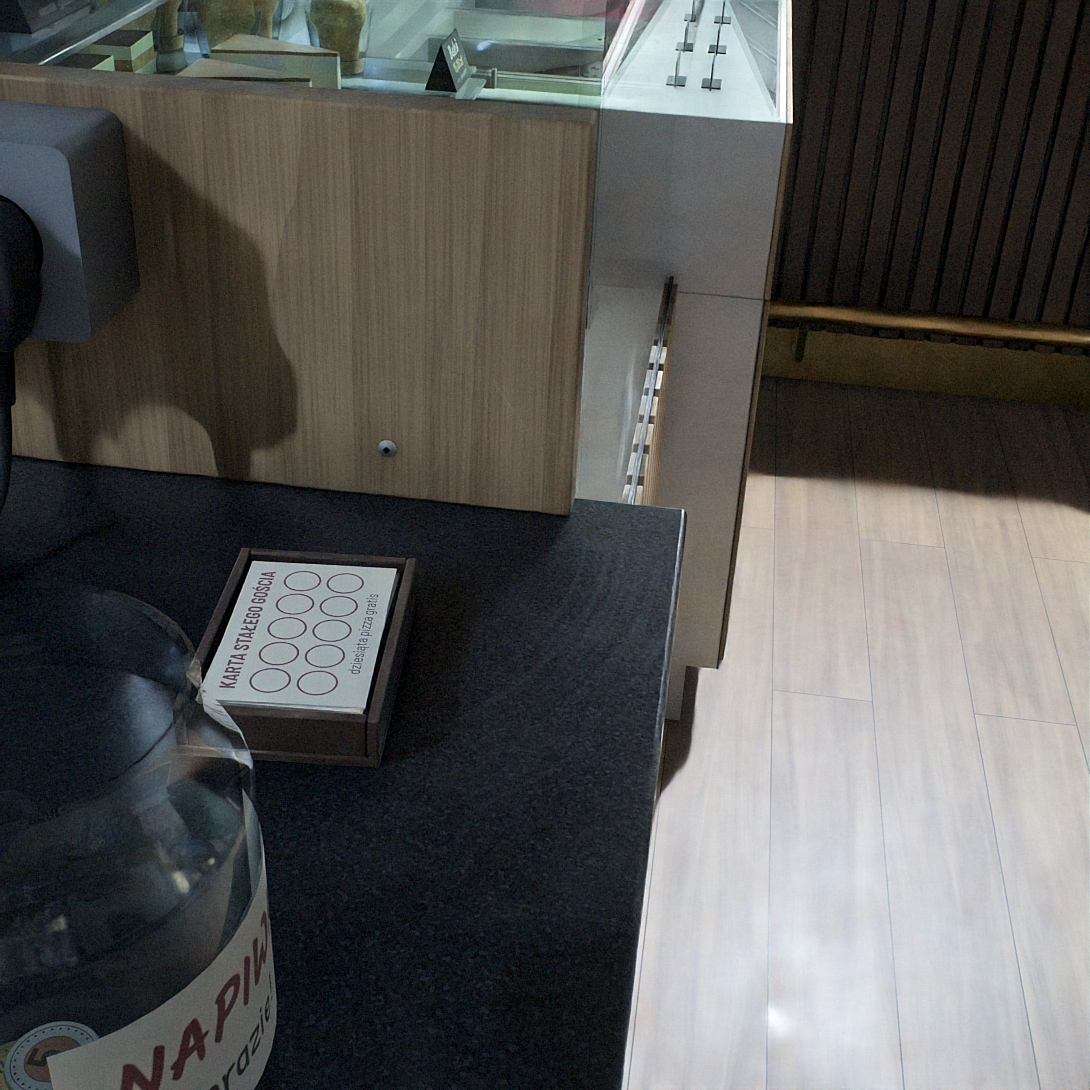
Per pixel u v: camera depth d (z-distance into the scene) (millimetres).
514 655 540
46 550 586
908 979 1609
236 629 515
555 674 531
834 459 2641
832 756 1929
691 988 1584
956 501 2529
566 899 436
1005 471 2631
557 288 572
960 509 2506
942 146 2638
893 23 2540
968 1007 1579
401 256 574
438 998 402
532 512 629
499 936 422
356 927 423
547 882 442
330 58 1302
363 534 607
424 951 416
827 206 2723
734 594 2249
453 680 525
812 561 2341
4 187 527
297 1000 400
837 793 1866
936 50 2553
